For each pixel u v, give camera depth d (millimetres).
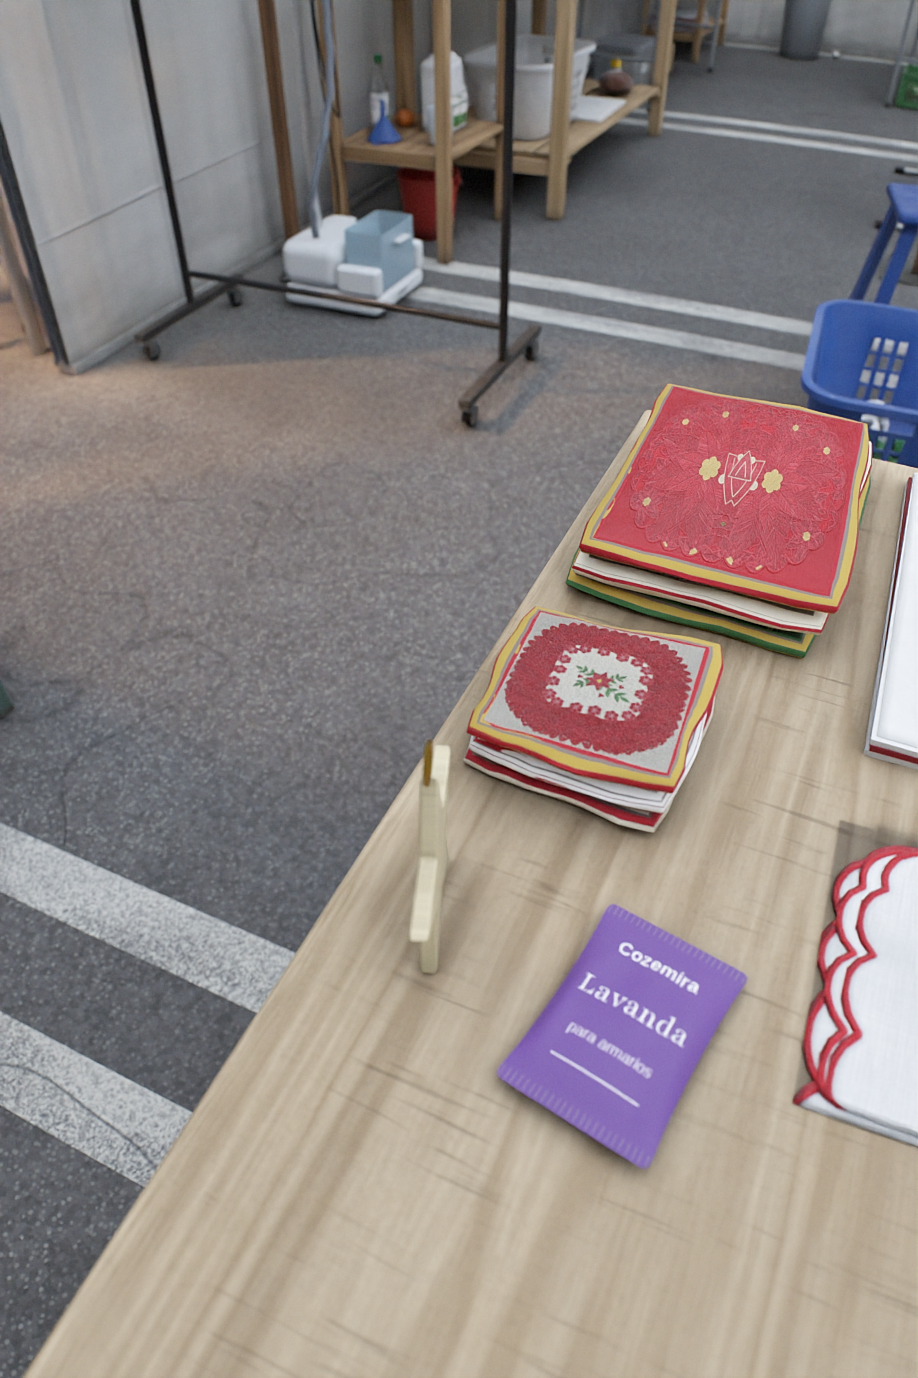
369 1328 322
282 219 3284
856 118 4771
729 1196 352
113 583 1928
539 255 3252
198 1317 323
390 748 1599
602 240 3364
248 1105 379
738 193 3785
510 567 1958
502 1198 353
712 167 4055
